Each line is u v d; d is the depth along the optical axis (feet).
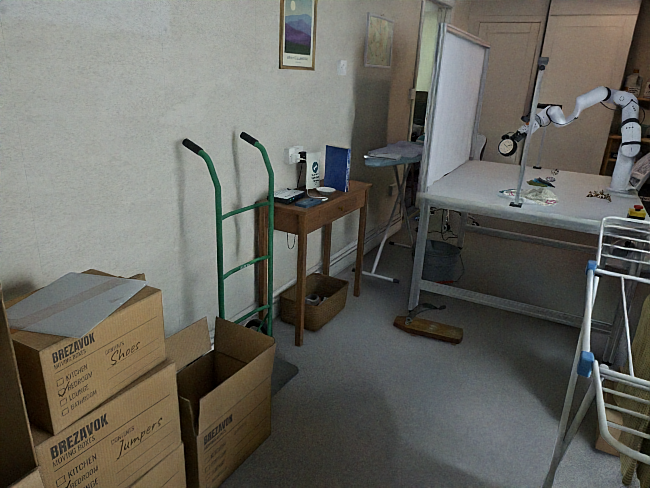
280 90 7.938
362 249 9.922
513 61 16.763
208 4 6.155
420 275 9.408
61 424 3.479
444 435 6.423
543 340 8.924
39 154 4.648
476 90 11.896
